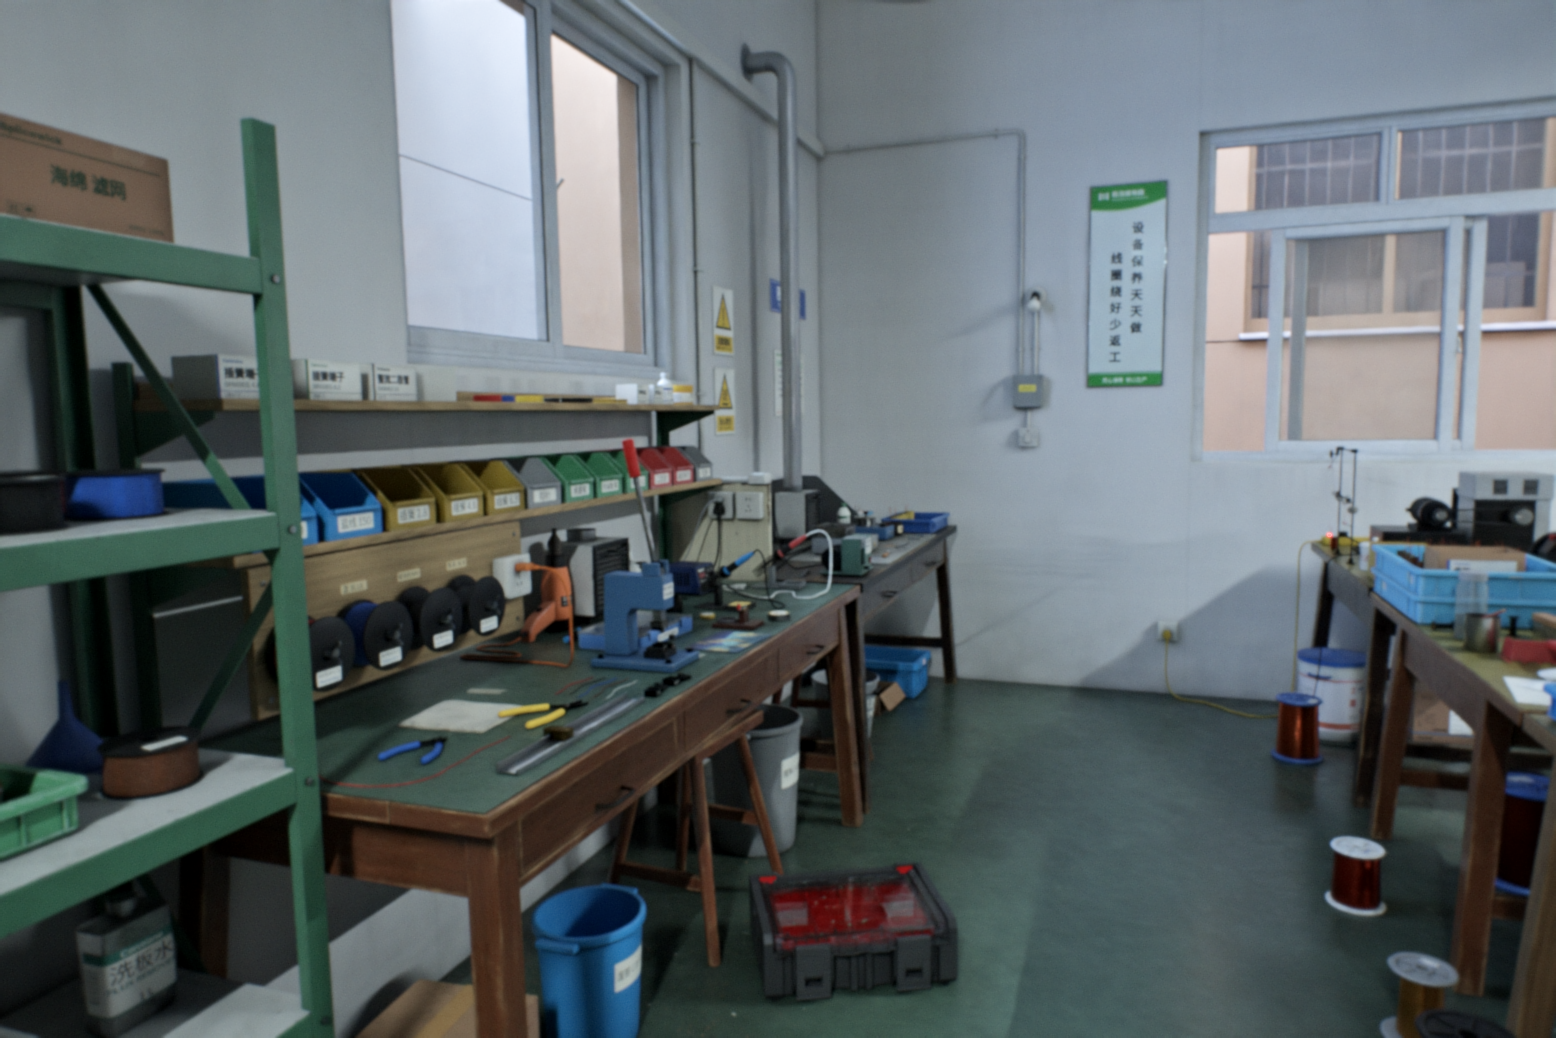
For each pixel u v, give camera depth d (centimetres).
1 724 146.4
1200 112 444.4
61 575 110.2
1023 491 487.0
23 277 140.4
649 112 354.5
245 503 143.7
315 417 200.9
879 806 342.7
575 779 160.8
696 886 248.4
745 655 231.0
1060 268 470.7
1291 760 377.8
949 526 485.9
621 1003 209.9
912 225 491.5
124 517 130.4
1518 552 270.9
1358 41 421.8
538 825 157.8
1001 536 492.8
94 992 139.1
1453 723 395.8
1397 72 418.3
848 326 507.4
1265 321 608.8
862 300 503.7
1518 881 275.1
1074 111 461.6
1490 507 360.6
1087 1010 224.2
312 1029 145.6
